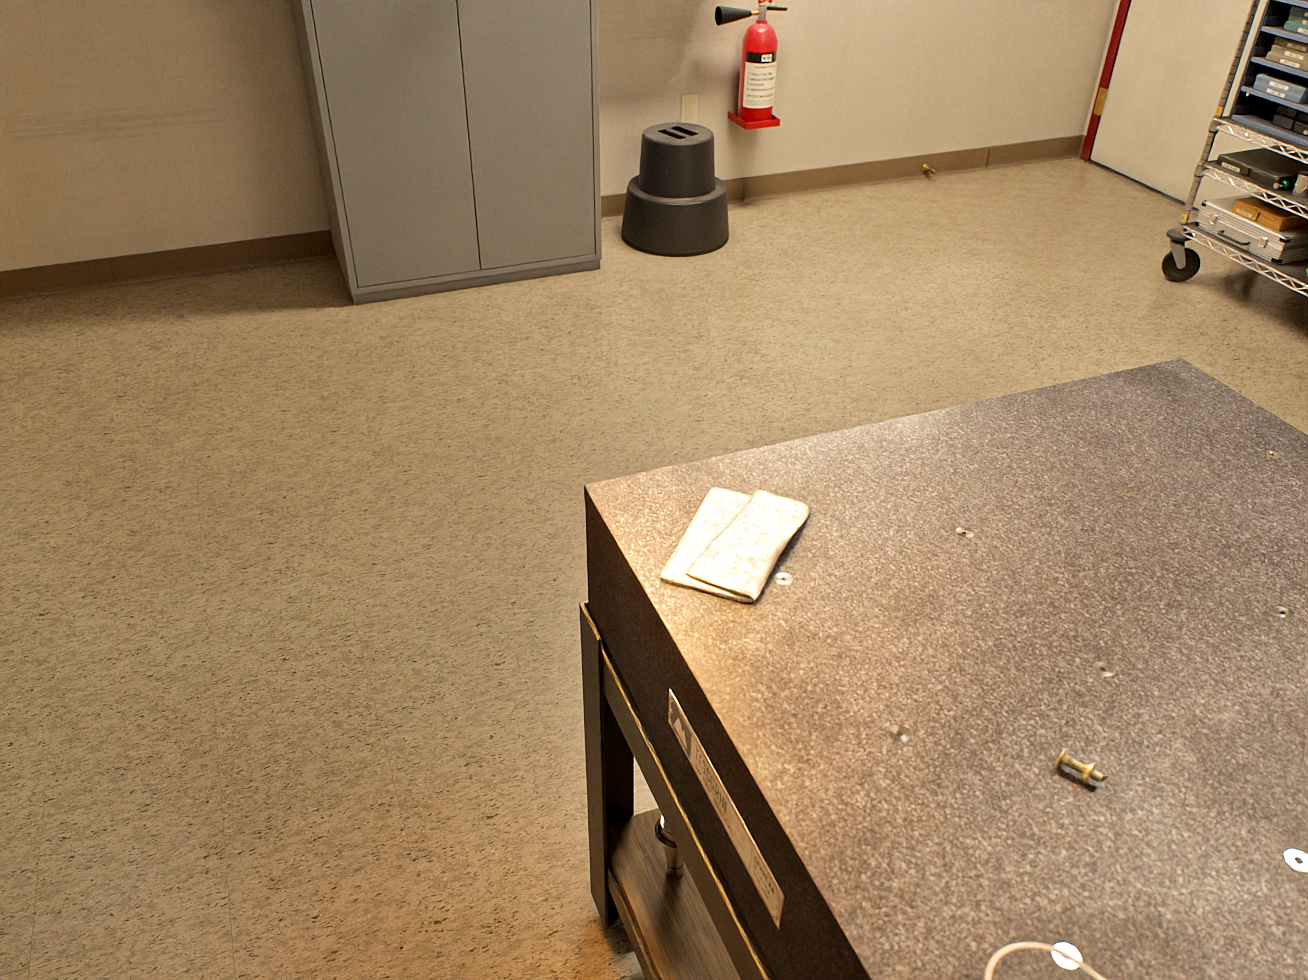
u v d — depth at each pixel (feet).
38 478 9.057
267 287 12.172
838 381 10.585
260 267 12.615
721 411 10.092
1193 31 13.922
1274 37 11.083
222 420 9.847
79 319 11.463
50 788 6.434
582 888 5.931
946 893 2.697
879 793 2.949
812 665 3.348
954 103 14.951
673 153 12.499
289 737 6.784
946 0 14.010
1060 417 4.581
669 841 4.932
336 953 5.597
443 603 7.838
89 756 6.637
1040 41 14.897
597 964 5.567
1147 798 2.947
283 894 5.874
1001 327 11.589
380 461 9.335
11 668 7.242
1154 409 4.645
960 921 2.634
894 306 11.978
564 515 8.731
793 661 3.362
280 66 11.529
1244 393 10.492
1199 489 4.157
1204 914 2.659
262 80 11.541
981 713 3.194
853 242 13.458
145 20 10.831
